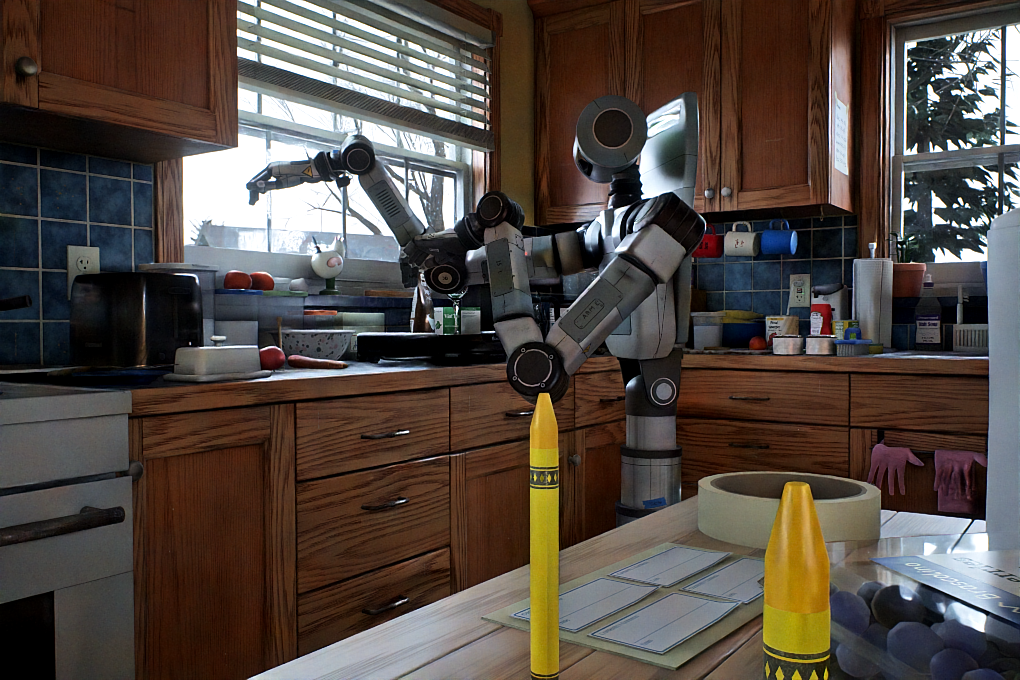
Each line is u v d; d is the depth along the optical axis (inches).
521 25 129.51
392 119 103.97
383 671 11.43
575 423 96.52
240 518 60.36
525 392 59.61
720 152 116.57
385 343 82.60
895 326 116.41
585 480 99.21
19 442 45.29
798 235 123.15
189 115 69.11
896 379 94.66
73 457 47.63
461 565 80.07
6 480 44.78
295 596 63.97
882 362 94.85
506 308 62.02
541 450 9.78
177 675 56.45
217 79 71.19
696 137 65.46
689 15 118.74
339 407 67.36
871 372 102.77
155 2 66.99
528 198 131.55
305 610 64.77
